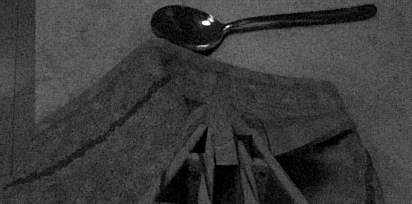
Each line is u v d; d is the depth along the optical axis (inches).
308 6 10.58
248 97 8.90
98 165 8.18
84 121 8.77
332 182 7.11
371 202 6.63
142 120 8.30
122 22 10.69
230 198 4.72
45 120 8.78
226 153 2.07
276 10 10.57
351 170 7.15
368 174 7.09
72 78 9.73
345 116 7.91
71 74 9.80
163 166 7.33
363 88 9.03
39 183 7.99
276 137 3.92
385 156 8.09
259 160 2.00
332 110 8.04
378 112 8.66
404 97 8.83
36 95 9.52
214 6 10.81
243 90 9.01
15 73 52.27
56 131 8.66
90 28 10.64
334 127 4.80
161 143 7.88
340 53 9.63
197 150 2.25
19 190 7.79
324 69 9.40
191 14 10.28
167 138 7.88
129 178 7.25
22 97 50.01
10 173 44.24
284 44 9.90
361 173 7.09
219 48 9.96
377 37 9.84
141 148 8.01
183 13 10.19
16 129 47.41
